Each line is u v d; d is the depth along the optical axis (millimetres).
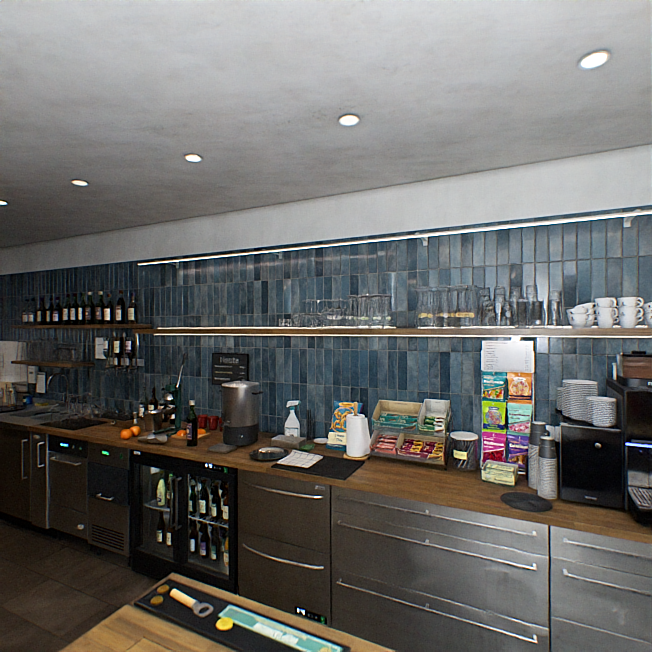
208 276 3339
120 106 1695
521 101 1669
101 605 2510
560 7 1181
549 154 2184
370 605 2066
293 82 1532
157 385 3593
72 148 2089
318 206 2897
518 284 2338
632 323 1941
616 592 1618
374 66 1441
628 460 1812
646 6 1180
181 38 1299
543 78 1516
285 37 1295
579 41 1321
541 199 2286
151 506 2858
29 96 1622
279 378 3041
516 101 1669
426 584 1943
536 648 1741
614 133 1952
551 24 1246
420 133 1939
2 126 1862
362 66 1440
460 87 1569
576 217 2216
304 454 2453
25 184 2610
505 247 2367
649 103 1692
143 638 1020
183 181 2562
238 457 2494
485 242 2414
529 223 2113
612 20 1232
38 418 3698
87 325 3667
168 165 2310
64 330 4166
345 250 2807
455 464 2286
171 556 2733
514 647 1778
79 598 2576
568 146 2089
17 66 1437
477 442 2435
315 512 2202
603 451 1780
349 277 2797
